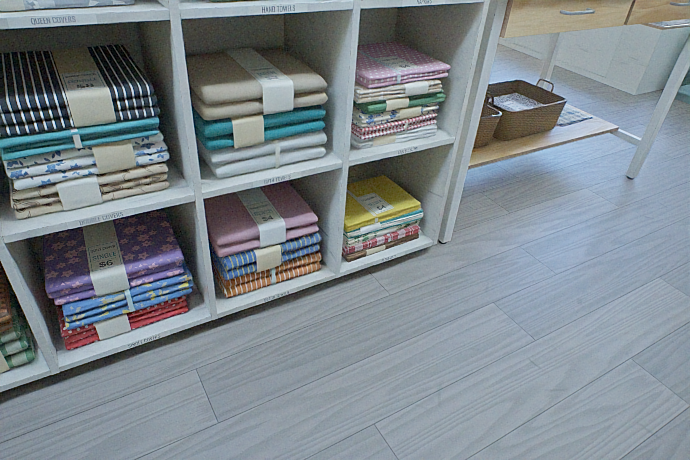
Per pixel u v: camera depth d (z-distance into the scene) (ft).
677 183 7.696
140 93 3.224
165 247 4.128
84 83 3.162
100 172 3.365
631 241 6.298
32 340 4.033
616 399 4.292
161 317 4.331
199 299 4.616
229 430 3.805
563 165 7.930
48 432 3.691
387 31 5.213
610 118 9.772
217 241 4.231
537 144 6.878
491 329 4.870
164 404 3.948
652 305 5.326
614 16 5.203
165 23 3.101
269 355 4.419
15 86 3.054
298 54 4.486
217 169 3.832
